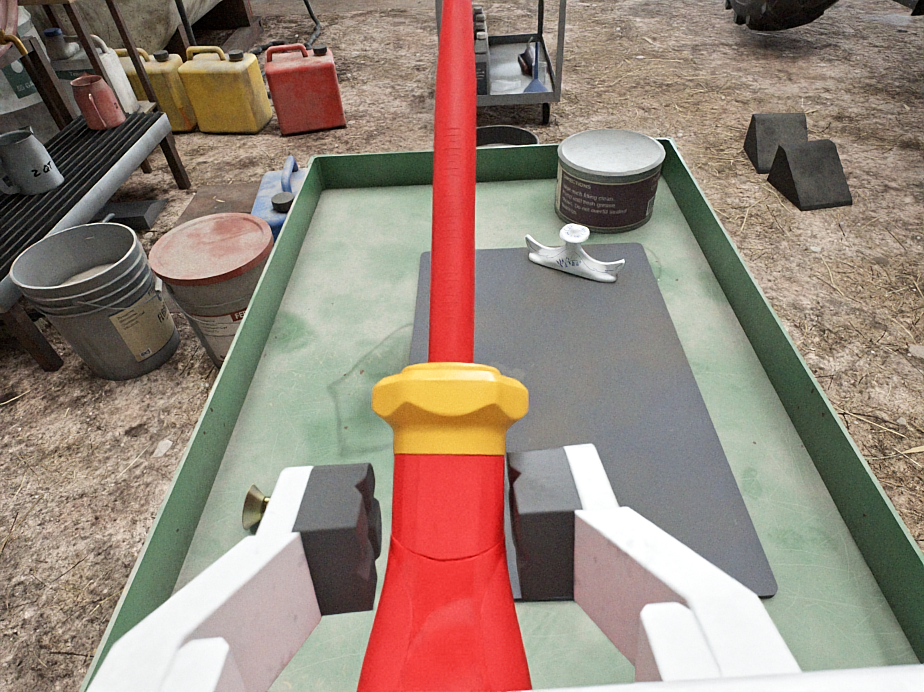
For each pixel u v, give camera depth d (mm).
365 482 92
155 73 2803
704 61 3371
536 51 2667
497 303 567
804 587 358
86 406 1640
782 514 394
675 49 3551
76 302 1481
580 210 646
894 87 2937
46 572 1282
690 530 384
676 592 67
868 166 2379
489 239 658
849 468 380
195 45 2925
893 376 1557
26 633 1189
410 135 2858
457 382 86
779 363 465
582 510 81
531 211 697
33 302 1507
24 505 1412
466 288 98
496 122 2912
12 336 1880
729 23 3856
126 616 330
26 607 1228
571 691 51
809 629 341
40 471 1484
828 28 3658
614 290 572
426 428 87
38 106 2582
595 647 339
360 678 84
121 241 1687
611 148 648
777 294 1828
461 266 98
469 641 80
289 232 628
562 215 676
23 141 1812
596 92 3127
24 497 1429
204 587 73
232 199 2472
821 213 2148
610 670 330
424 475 86
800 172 2192
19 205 1849
